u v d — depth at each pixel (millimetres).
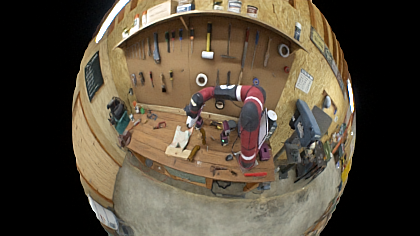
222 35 710
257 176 918
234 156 1096
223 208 1414
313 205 926
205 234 1081
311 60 561
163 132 1216
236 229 1147
